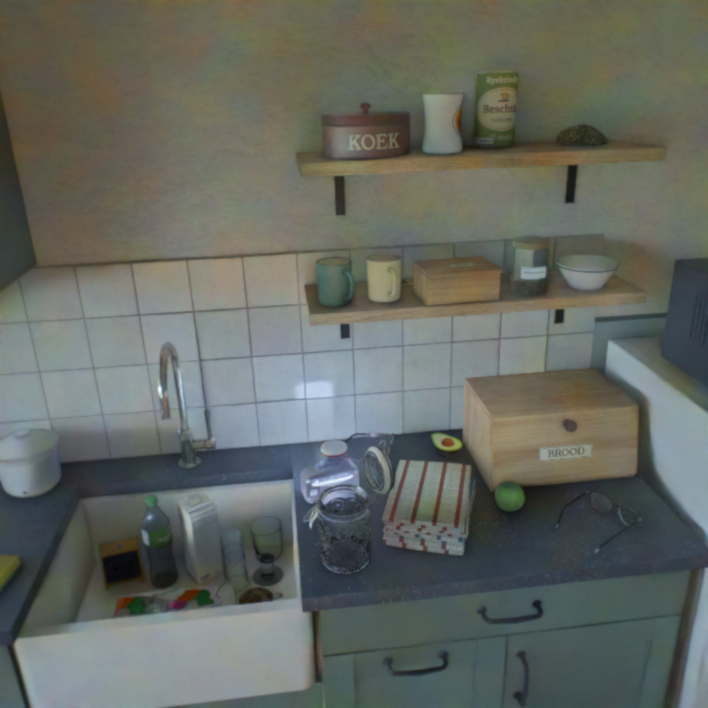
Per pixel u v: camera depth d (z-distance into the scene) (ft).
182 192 5.195
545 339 6.000
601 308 5.984
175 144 5.061
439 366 5.977
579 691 5.054
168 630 4.267
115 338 5.530
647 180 5.600
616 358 5.863
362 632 4.556
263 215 5.332
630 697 5.145
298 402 5.939
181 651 4.341
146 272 5.362
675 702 5.362
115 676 4.353
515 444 5.160
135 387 5.706
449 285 4.895
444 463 5.280
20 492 5.315
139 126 4.986
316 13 4.848
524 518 4.940
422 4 4.908
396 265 4.932
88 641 4.225
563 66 5.185
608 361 6.013
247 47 4.876
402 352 5.896
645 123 5.422
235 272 5.445
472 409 5.622
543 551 4.588
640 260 5.858
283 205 5.322
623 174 5.556
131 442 5.891
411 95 5.132
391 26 4.938
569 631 4.780
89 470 5.763
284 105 5.051
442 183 5.407
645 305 6.025
